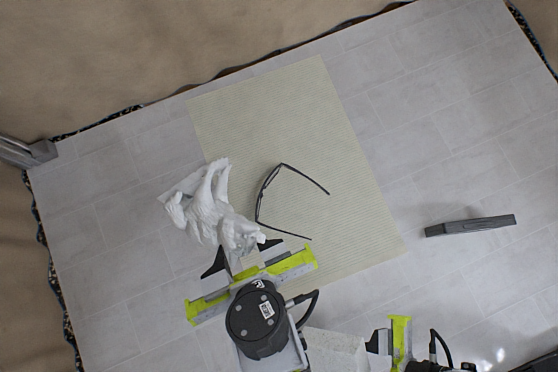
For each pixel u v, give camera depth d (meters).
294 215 0.825
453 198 0.836
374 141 0.866
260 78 0.900
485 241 0.815
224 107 0.883
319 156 0.857
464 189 0.841
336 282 0.793
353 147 0.862
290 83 0.898
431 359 0.545
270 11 0.770
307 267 0.493
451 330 0.773
